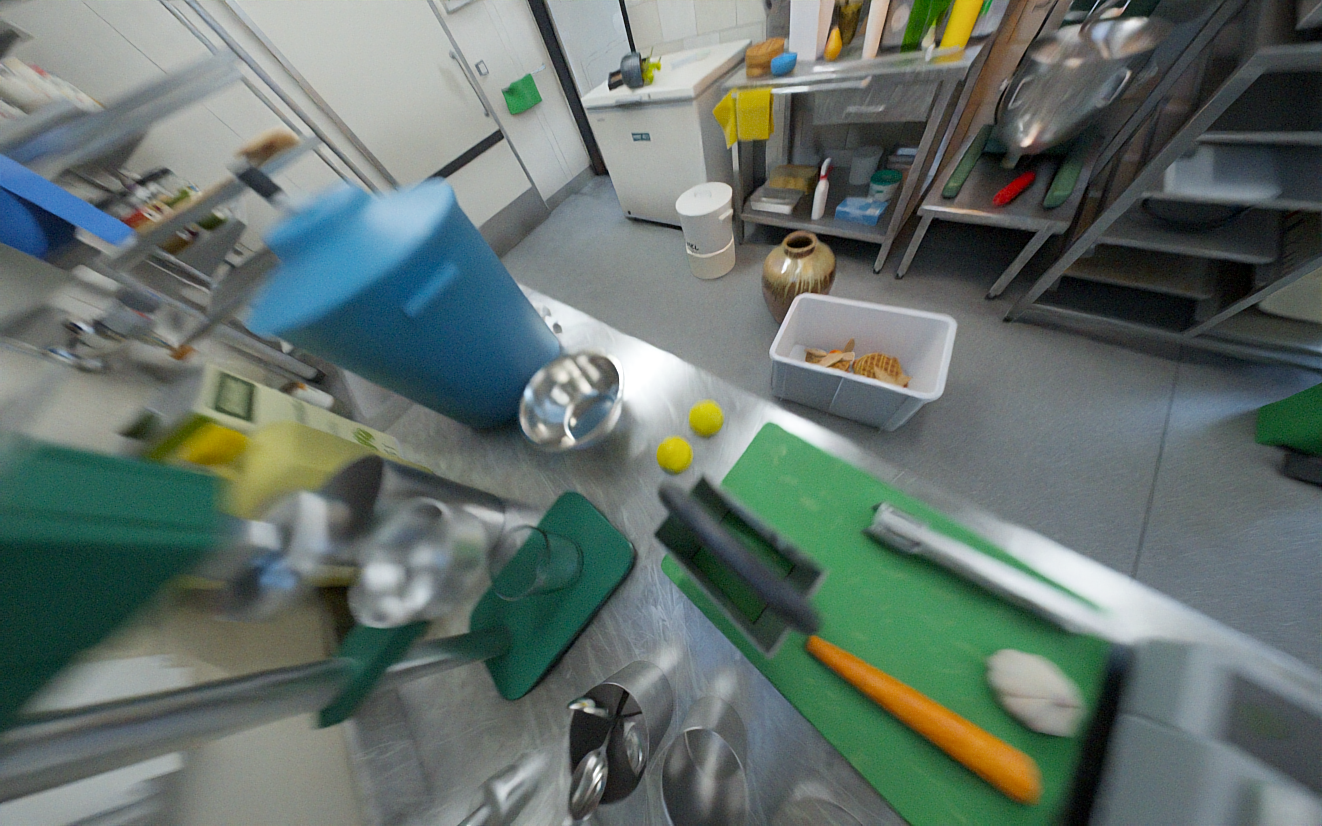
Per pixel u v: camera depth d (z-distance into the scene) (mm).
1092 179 1311
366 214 373
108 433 444
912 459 1168
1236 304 894
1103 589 282
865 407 1192
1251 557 807
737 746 251
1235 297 1005
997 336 1313
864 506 361
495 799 299
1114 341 1174
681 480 453
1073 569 294
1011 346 1275
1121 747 223
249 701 180
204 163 1680
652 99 1698
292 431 393
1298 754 182
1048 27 1134
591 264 2502
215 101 1622
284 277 359
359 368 416
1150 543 877
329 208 348
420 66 2065
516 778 322
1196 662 213
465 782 340
